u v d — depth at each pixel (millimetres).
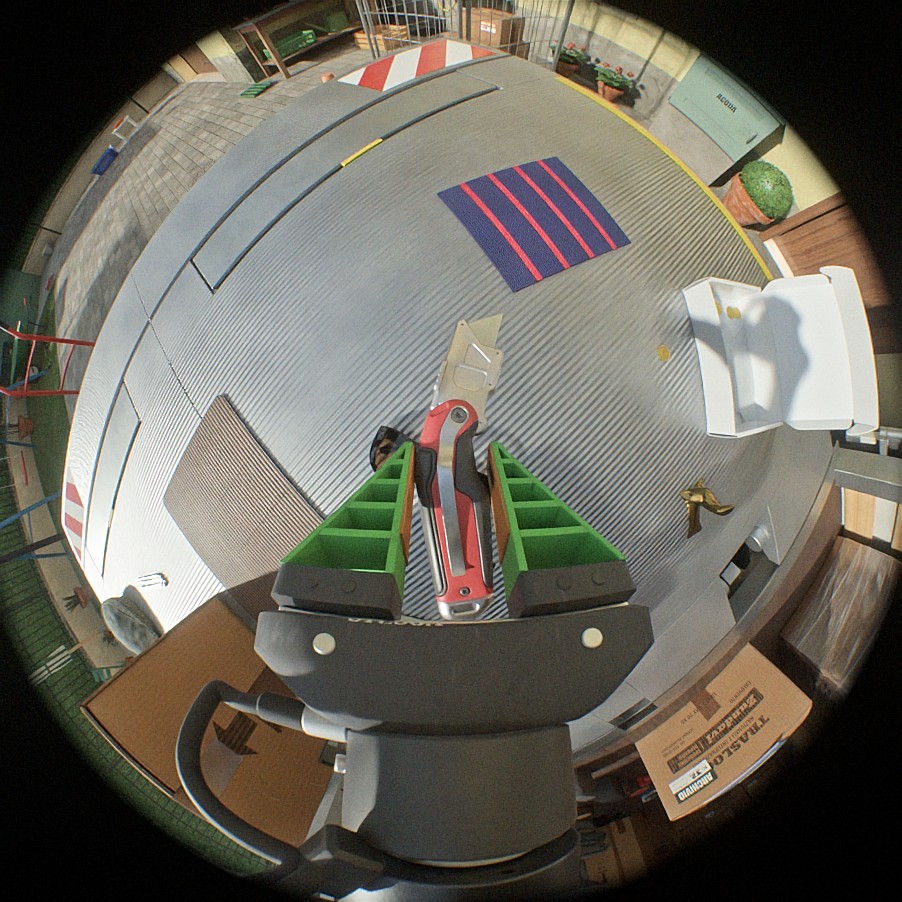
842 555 269
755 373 302
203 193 316
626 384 333
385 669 57
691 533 347
